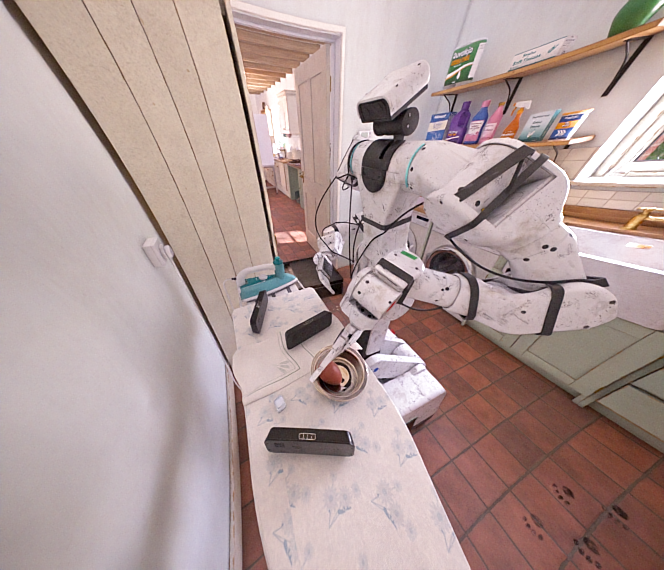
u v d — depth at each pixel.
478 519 1.040
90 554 0.372
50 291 0.389
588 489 1.152
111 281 0.536
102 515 0.393
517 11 1.697
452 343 1.785
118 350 0.491
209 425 0.908
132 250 0.677
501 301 0.415
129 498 0.446
